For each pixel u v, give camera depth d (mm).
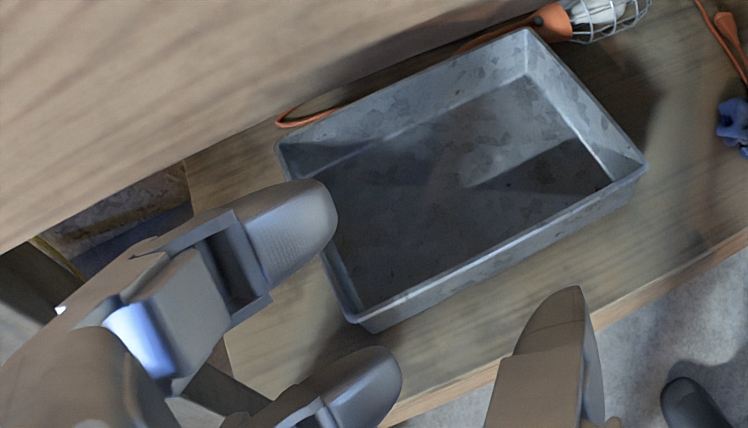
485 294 647
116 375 80
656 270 614
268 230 146
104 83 135
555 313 107
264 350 669
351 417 163
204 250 149
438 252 680
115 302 110
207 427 358
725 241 610
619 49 774
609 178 678
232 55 144
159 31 129
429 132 765
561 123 730
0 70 118
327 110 817
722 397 715
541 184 694
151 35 129
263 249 145
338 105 825
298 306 688
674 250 619
